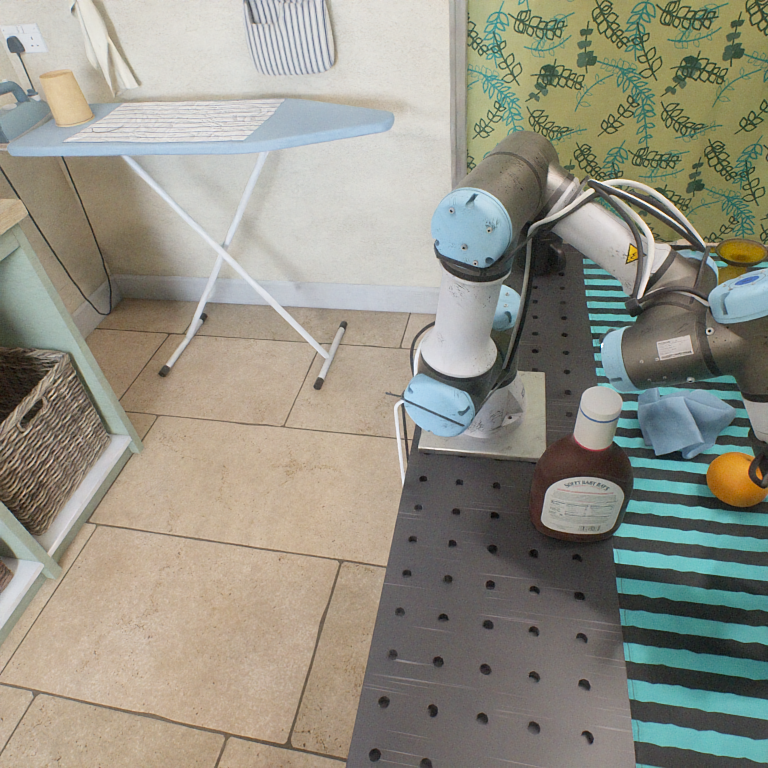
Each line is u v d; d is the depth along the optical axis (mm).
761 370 472
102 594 1567
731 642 634
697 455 823
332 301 2432
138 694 1366
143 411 2091
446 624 678
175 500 1780
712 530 735
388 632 677
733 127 1072
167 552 1646
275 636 1439
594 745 576
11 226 1349
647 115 1083
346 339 2295
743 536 725
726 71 1022
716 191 1155
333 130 1530
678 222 599
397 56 1757
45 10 1881
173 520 1726
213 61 1880
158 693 1364
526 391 931
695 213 1202
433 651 657
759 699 592
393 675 642
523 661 640
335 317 2411
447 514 789
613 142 1129
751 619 650
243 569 1584
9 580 1507
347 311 2435
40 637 1492
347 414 1987
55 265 2289
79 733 1315
